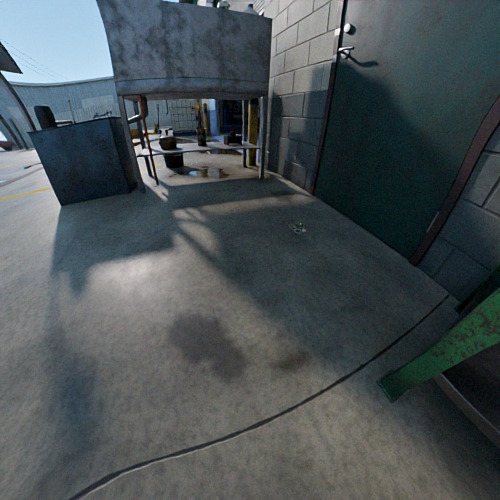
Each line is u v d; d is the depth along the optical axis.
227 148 1.573
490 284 0.461
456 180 0.580
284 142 1.775
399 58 0.631
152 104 12.020
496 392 0.236
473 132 0.484
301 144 1.529
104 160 1.255
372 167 0.962
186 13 0.869
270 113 1.898
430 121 0.618
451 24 0.454
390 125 0.798
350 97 0.963
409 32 0.555
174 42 0.957
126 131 1.171
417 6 0.511
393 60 0.660
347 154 1.106
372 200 1.012
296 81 1.371
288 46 1.320
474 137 0.486
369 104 0.867
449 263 0.671
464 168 0.540
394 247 0.933
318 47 1.044
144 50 0.919
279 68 1.533
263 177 1.830
